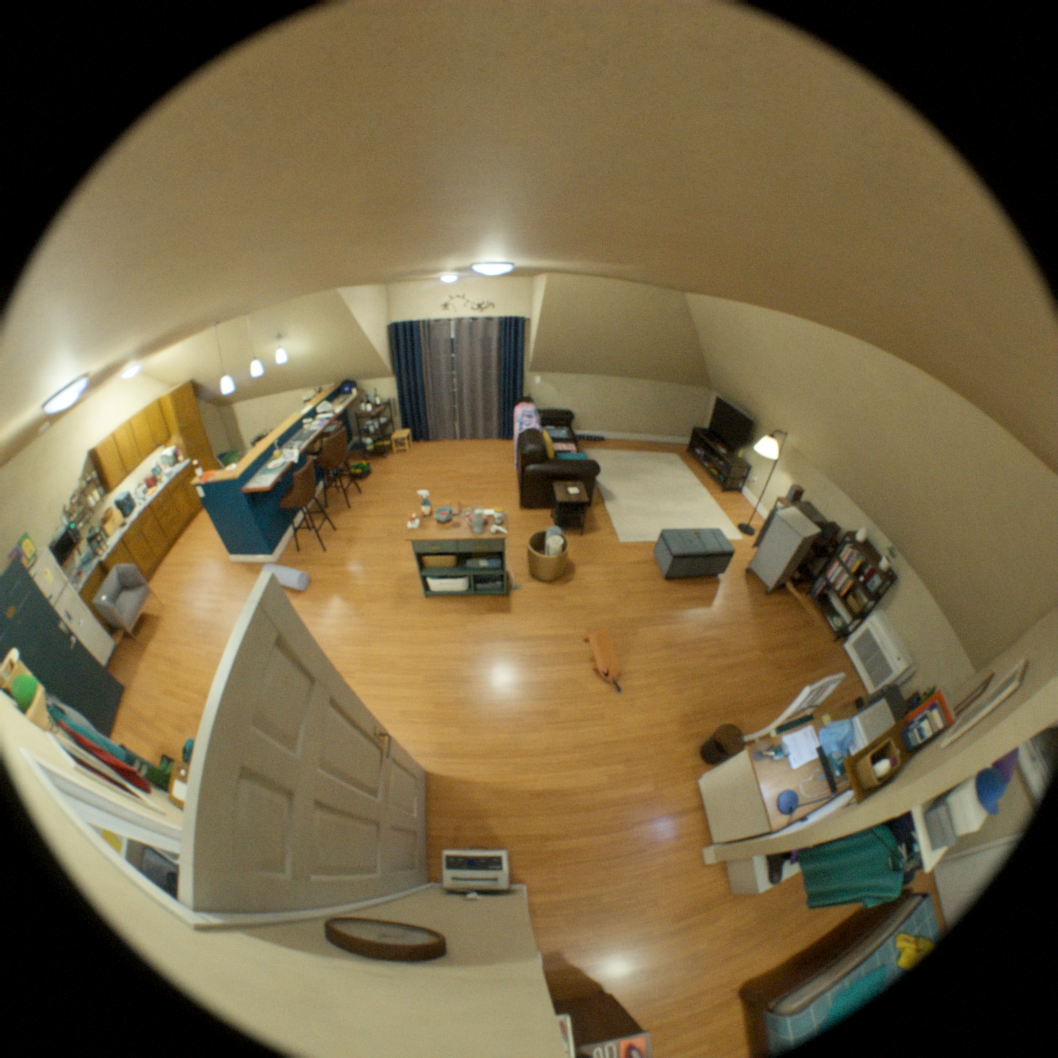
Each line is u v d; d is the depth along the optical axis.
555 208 0.493
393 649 2.822
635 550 3.955
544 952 1.054
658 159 0.205
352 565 3.565
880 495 2.140
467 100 0.111
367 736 1.240
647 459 5.763
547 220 0.609
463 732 2.315
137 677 1.907
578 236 0.796
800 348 1.955
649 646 2.961
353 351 4.215
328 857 0.640
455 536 2.850
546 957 1.021
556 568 3.425
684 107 0.092
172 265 0.228
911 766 0.600
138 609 2.233
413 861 1.333
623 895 1.382
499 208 0.502
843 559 2.840
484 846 1.563
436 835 1.698
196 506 4.062
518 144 0.208
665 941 1.036
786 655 2.807
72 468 1.519
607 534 4.157
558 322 3.951
